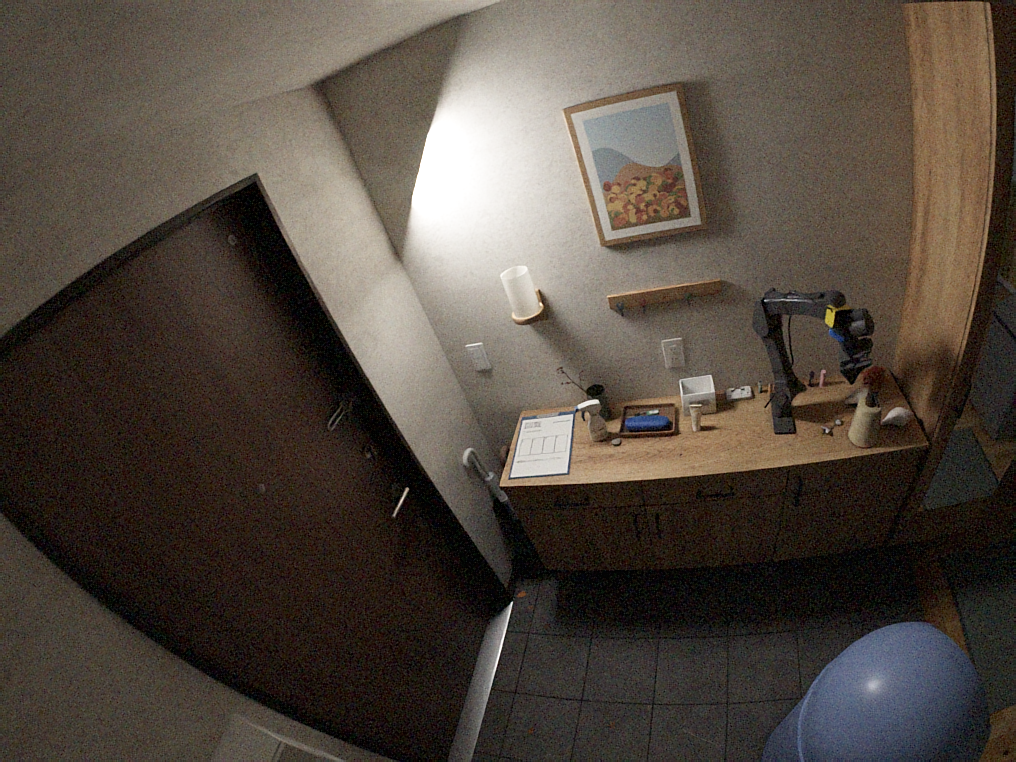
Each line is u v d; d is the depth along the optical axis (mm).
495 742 1541
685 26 951
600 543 1752
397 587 1478
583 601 1990
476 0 922
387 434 1481
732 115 1064
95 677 483
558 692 1660
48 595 457
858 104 923
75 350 643
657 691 1526
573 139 1210
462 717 1669
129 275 764
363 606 1303
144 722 531
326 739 920
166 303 850
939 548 1416
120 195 670
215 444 937
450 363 1862
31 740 325
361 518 1377
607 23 998
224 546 906
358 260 1389
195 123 830
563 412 1833
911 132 905
